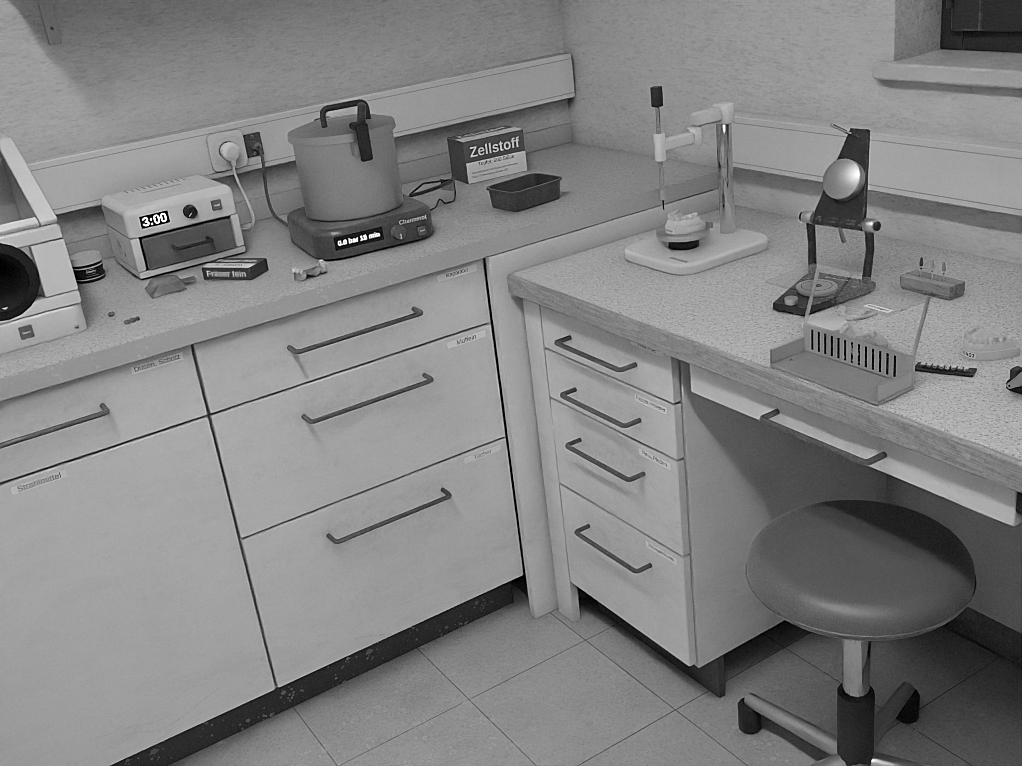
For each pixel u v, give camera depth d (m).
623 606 2.275
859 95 2.096
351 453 2.156
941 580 1.612
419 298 2.141
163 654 2.058
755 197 2.417
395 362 2.152
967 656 2.235
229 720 2.259
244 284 2.064
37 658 1.928
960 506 2.156
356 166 2.126
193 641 2.084
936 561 1.652
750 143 2.305
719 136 2.131
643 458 2.040
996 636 2.219
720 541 2.072
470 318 2.218
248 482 2.053
